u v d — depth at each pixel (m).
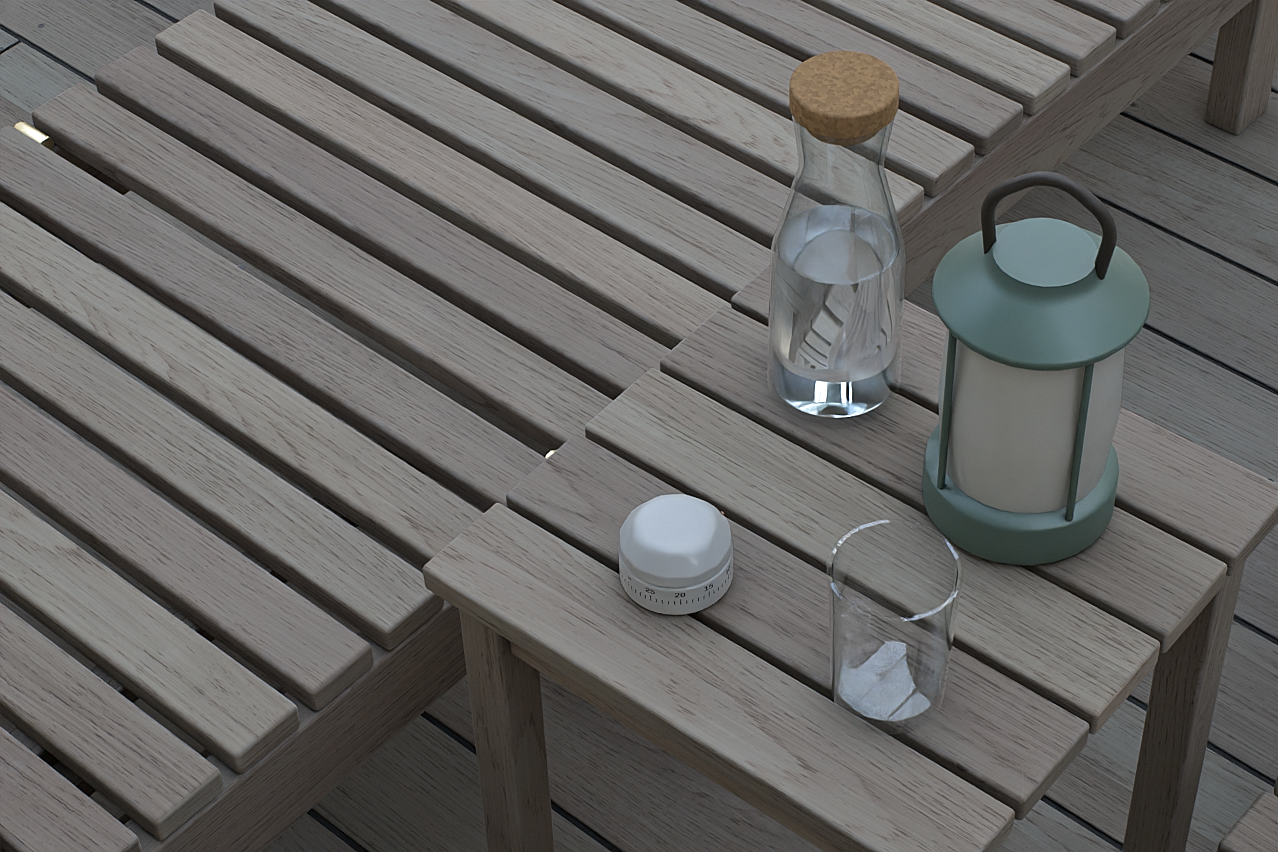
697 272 1.901
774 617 1.482
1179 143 2.504
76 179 1.995
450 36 2.115
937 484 1.500
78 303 1.892
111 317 1.880
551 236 1.930
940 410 1.479
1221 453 2.202
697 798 1.959
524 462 1.759
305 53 2.108
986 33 2.093
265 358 1.852
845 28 2.104
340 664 1.636
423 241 1.931
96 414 1.807
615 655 1.465
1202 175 2.468
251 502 1.741
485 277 1.899
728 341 1.650
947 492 1.498
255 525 1.725
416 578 1.686
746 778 1.409
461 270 1.906
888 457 1.571
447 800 1.966
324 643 1.649
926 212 1.978
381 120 2.038
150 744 1.595
